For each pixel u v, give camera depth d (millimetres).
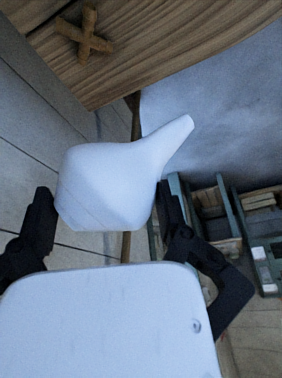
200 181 2548
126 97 1235
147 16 269
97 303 97
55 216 163
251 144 1990
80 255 515
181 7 266
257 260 2268
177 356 86
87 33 266
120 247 708
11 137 418
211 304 113
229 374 1997
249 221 3008
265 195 2597
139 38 289
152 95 1418
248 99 1517
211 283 2571
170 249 124
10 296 100
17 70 480
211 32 292
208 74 1317
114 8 260
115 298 99
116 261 661
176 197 156
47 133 520
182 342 89
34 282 104
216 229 3149
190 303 100
